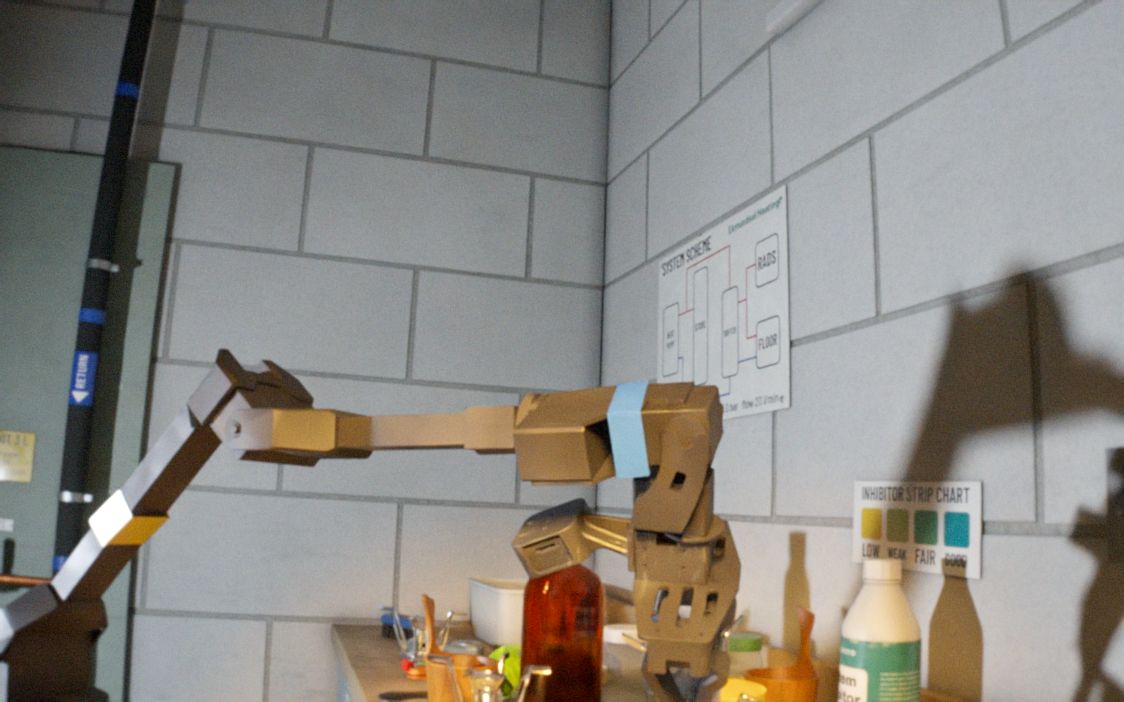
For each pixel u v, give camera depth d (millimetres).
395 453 1684
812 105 1154
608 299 1833
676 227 1543
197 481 1568
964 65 875
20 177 1536
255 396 624
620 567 1631
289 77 1741
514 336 1792
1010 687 734
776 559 1134
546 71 1913
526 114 1881
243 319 1640
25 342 1496
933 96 924
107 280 1499
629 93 1826
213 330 1620
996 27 832
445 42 1854
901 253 954
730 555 585
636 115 1776
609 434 561
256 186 1688
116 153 1525
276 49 1743
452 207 1799
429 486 1692
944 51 907
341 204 1732
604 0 1988
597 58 1956
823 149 1121
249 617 1556
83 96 1613
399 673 1185
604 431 552
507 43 1897
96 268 1484
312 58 1762
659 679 546
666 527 534
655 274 1611
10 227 1517
